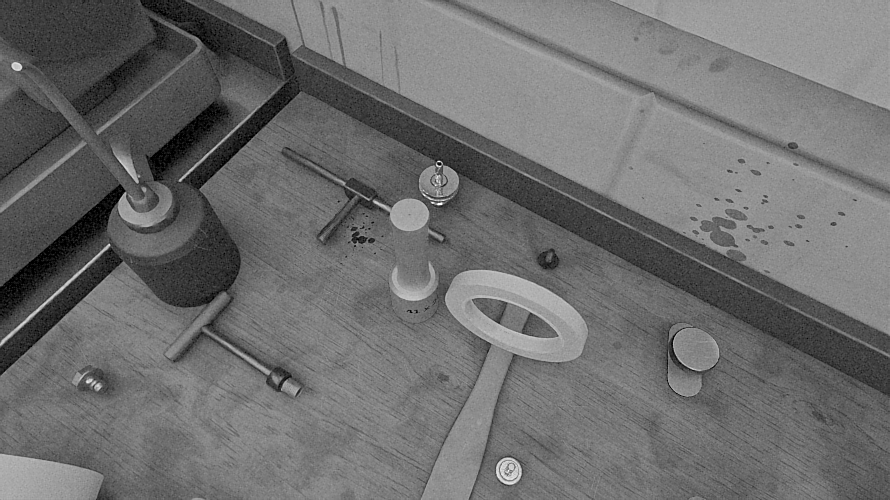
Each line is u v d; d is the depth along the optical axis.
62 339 0.503
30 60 0.479
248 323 0.512
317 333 0.508
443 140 0.562
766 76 0.362
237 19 0.621
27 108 0.526
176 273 0.467
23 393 0.481
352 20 0.537
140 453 0.459
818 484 0.457
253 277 0.533
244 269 0.537
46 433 0.466
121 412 0.474
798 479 0.459
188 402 0.479
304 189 0.580
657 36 0.381
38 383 0.485
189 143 0.605
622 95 0.431
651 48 0.390
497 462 0.460
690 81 0.392
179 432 0.467
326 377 0.490
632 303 0.527
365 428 0.471
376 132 0.617
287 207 0.570
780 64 0.330
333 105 0.627
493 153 0.543
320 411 0.476
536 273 0.540
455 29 0.474
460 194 0.581
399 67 0.550
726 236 0.480
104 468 0.454
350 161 0.598
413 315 0.500
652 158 0.461
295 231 0.557
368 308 0.520
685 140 0.431
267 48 0.614
